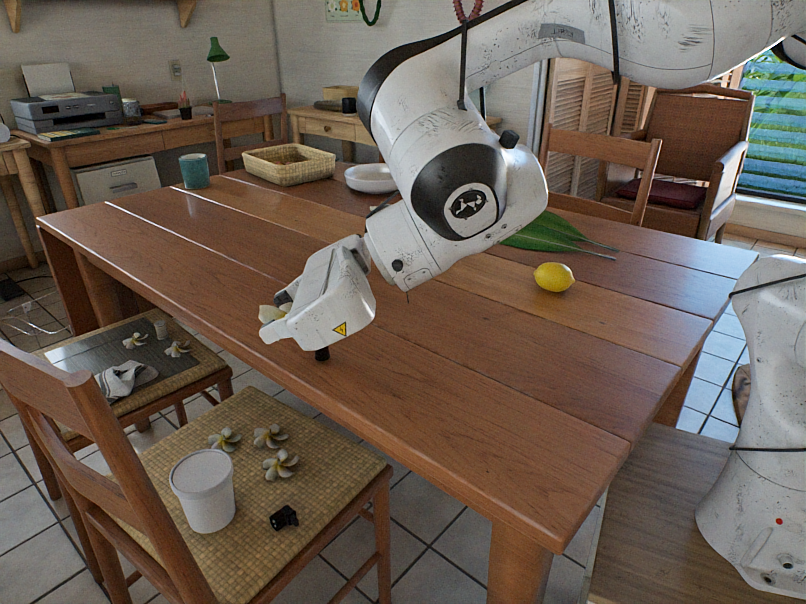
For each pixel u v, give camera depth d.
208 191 1.605
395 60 0.476
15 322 2.420
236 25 3.509
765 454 0.637
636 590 0.666
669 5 0.390
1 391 1.961
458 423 0.667
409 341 0.844
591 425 0.660
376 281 1.033
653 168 1.487
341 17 3.287
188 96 3.411
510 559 0.663
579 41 0.464
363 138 2.871
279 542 0.858
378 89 0.478
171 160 3.454
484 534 1.387
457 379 0.748
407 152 0.442
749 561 0.675
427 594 1.244
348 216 1.379
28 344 2.250
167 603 1.232
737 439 0.690
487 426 0.661
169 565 0.659
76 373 0.517
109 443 0.543
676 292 0.973
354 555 1.338
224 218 1.380
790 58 0.510
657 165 2.821
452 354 0.804
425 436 0.647
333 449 1.044
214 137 3.015
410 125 0.444
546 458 0.611
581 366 0.771
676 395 1.257
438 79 0.463
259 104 2.456
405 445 0.636
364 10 3.073
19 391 0.607
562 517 0.538
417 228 0.526
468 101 0.463
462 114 0.440
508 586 0.687
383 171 1.680
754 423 0.648
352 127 2.897
